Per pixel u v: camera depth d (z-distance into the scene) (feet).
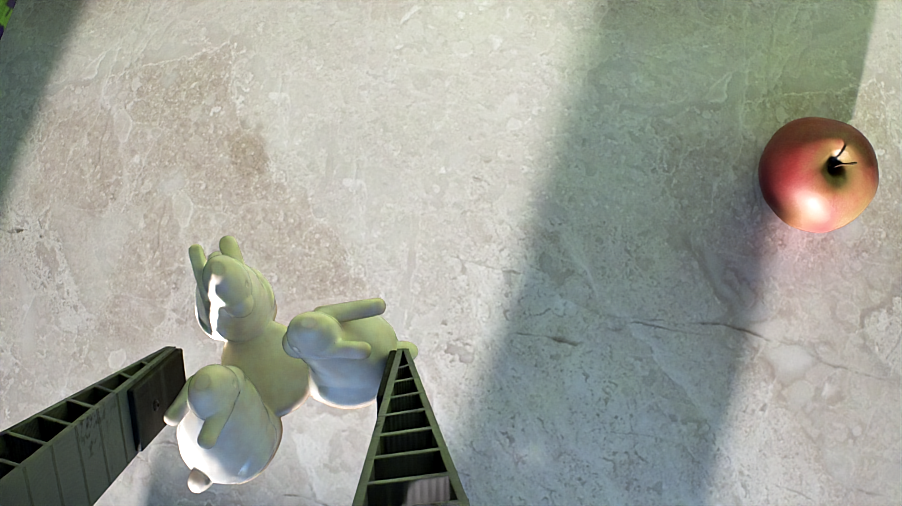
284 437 1.273
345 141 1.359
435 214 1.315
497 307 1.274
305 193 1.349
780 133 1.138
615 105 1.316
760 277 1.233
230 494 1.265
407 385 0.542
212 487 1.271
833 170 1.094
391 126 1.354
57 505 0.410
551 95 1.332
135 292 1.353
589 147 1.307
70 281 1.373
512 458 1.226
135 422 0.525
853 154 1.065
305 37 1.408
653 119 1.303
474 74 1.355
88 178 1.409
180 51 1.436
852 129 1.084
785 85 1.288
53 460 0.410
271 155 1.371
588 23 1.350
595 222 1.282
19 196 1.422
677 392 1.215
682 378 1.218
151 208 1.380
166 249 1.361
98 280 1.367
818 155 1.074
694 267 1.249
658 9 1.341
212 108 1.403
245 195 1.362
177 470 1.283
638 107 1.310
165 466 1.287
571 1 1.362
